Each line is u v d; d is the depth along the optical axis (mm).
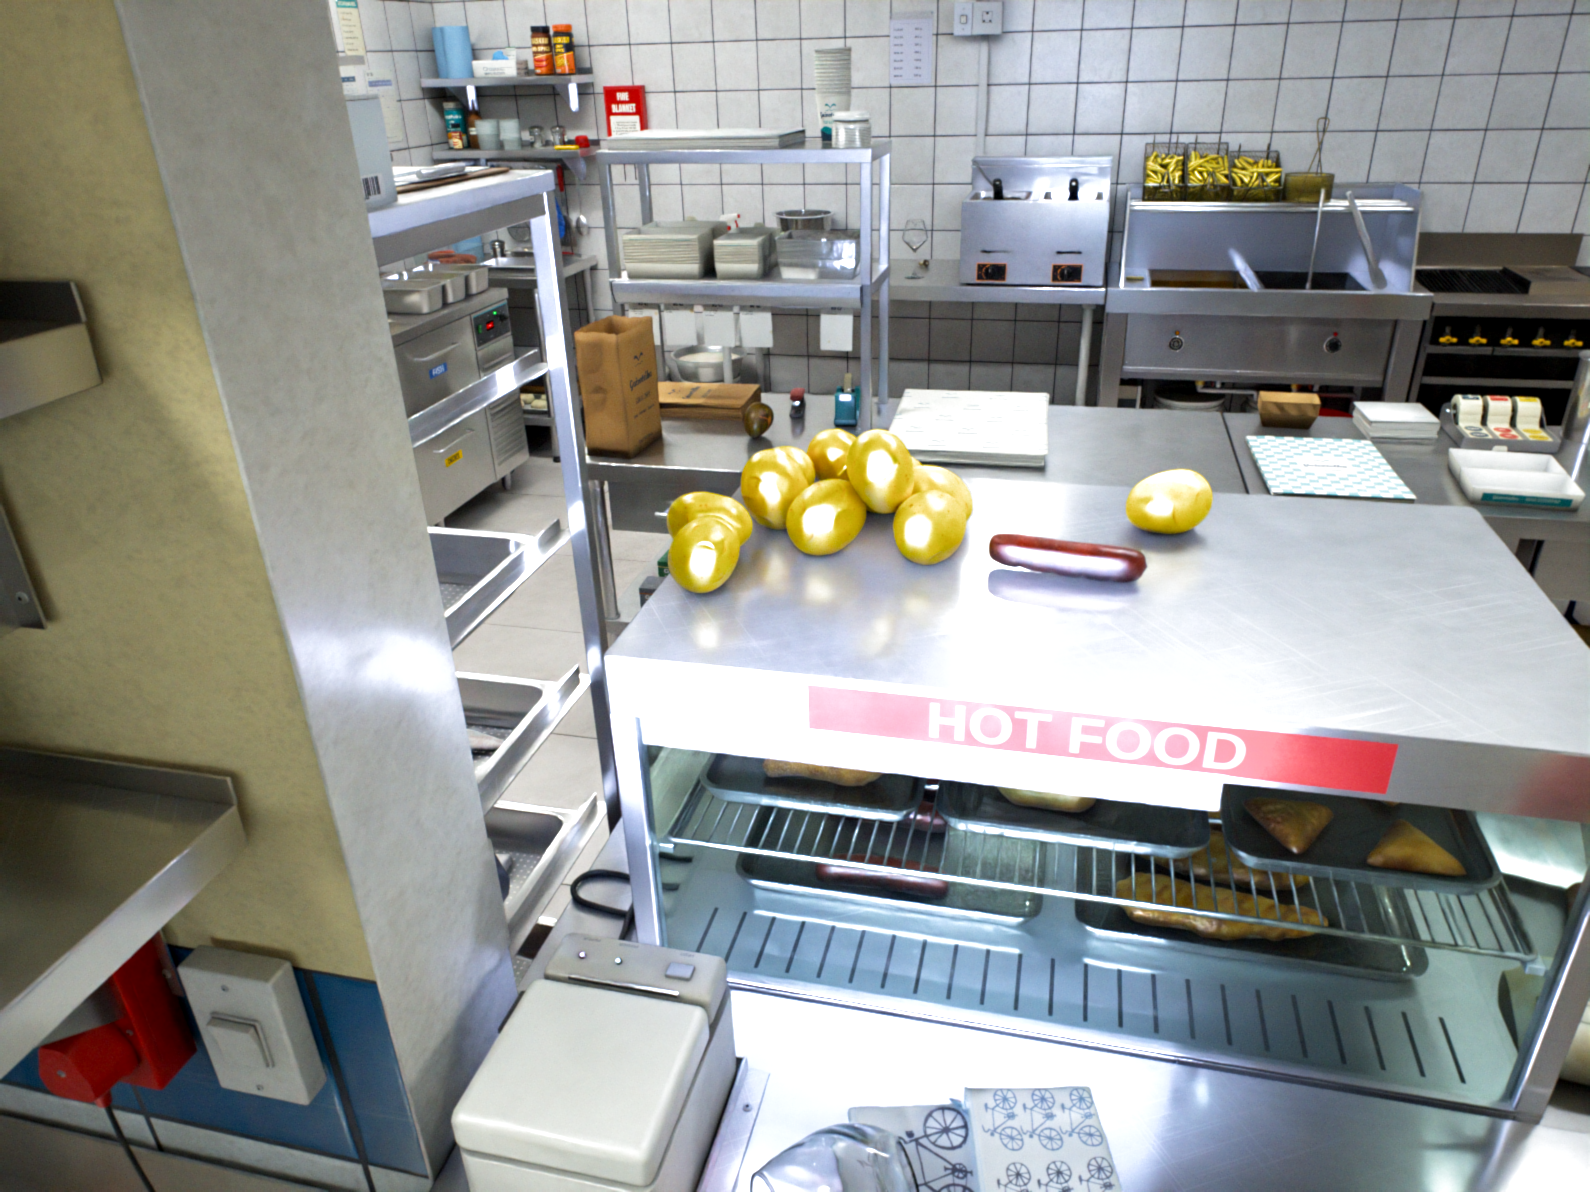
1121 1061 914
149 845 654
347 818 693
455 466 4429
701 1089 801
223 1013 754
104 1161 923
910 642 894
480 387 1216
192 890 657
